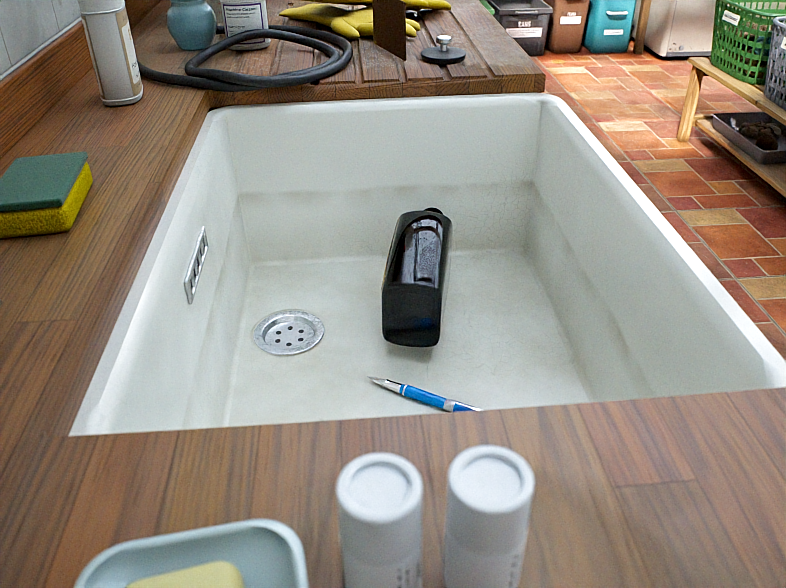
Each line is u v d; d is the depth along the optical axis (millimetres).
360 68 883
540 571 276
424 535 292
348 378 739
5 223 506
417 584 258
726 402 354
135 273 512
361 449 333
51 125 723
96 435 343
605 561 279
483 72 844
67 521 300
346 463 326
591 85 3639
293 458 329
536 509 301
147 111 750
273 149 848
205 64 901
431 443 336
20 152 661
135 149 659
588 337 714
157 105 766
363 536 229
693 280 500
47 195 508
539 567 277
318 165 864
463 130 853
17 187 521
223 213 770
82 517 301
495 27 1039
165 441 340
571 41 4125
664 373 540
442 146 863
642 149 2907
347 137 846
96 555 285
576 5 3991
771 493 305
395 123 841
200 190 663
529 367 748
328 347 784
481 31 1019
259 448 335
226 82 803
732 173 2693
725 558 278
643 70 3860
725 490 307
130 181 598
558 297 812
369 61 894
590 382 713
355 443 337
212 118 799
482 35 998
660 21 3941
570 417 348
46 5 788
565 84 3657
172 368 525
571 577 273
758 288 2017
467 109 838
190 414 567
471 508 227
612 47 4148
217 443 338
